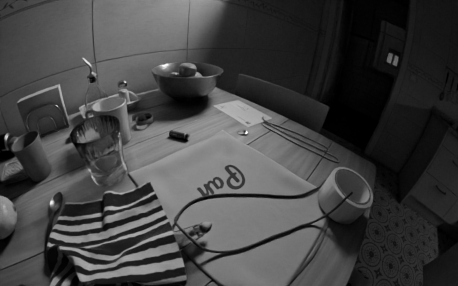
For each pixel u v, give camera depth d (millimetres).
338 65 2129
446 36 501
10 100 295
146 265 156
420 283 377
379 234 869
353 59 2705
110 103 377
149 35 586
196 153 370
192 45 745
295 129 509
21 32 237
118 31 495
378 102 2607
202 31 740
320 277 171
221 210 267
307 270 183
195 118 510
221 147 400
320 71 1855
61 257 140
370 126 2507
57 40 353
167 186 295
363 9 2086
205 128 469
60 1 288
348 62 2808
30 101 301
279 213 267
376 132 1563
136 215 237
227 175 332
